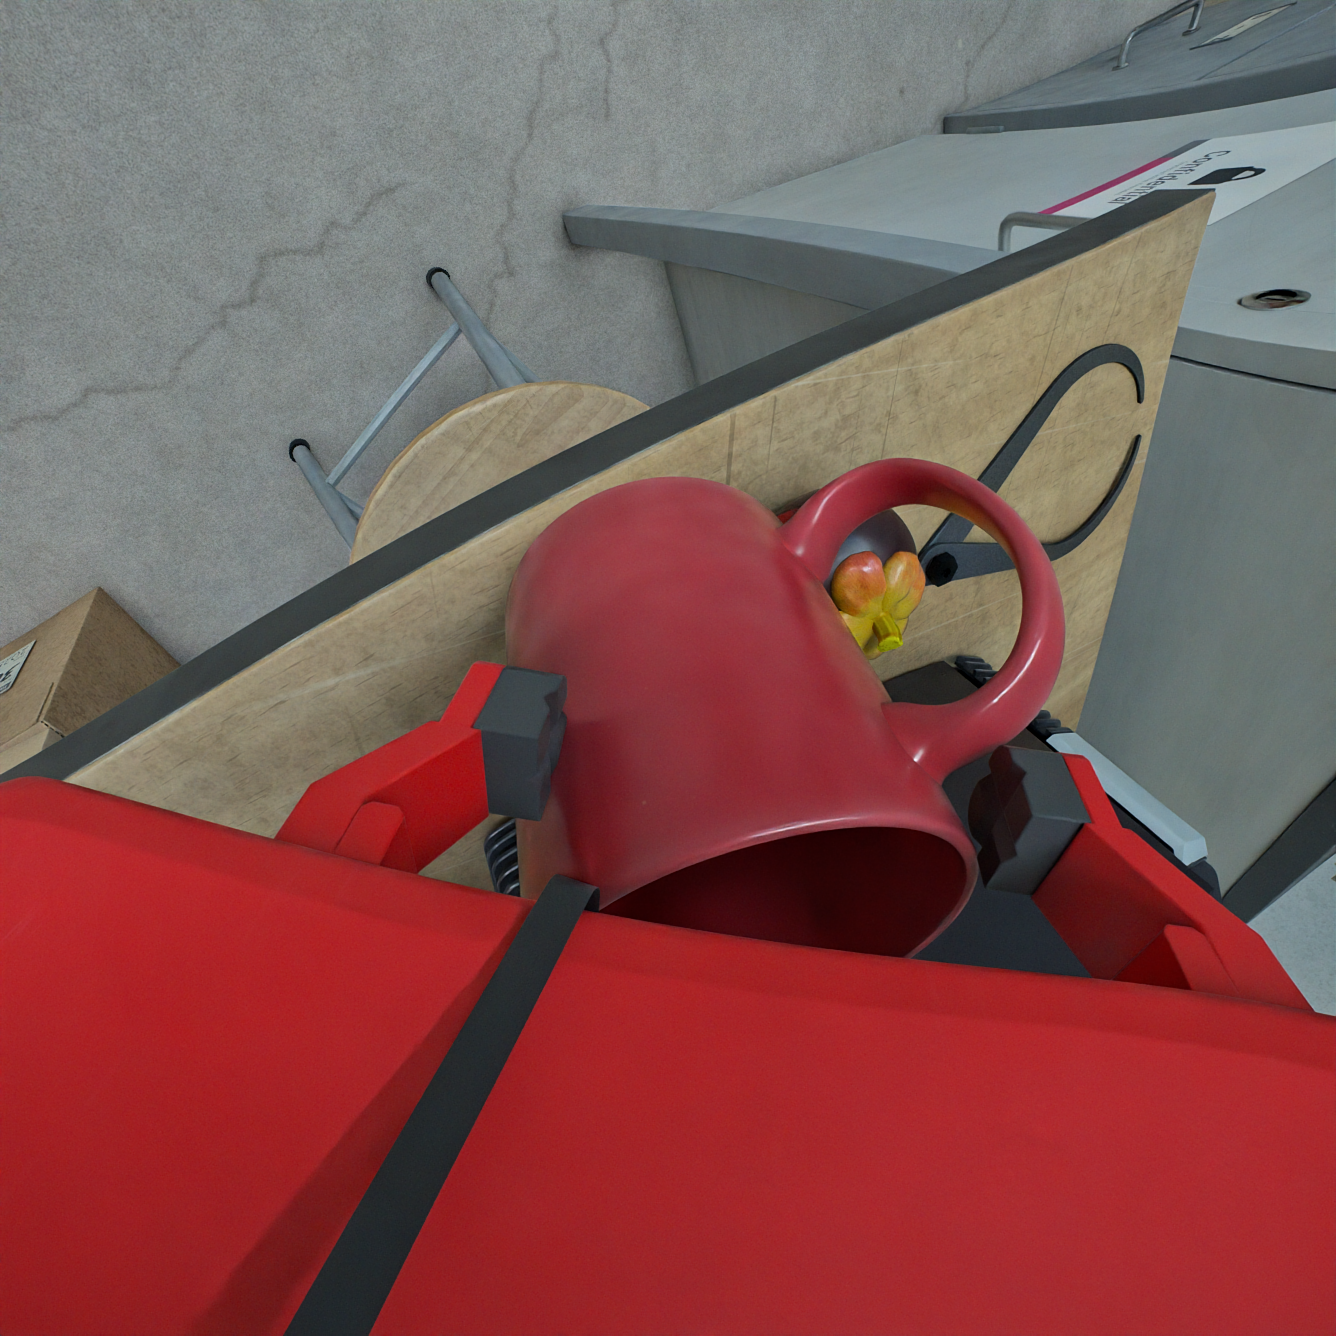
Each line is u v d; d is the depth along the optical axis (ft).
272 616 0.674
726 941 0.203
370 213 2.335
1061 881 0.302
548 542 0.508
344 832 0.249
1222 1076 0.169
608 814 0.320
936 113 2.995
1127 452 1.046
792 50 2.579
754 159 2.801
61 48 1.779
